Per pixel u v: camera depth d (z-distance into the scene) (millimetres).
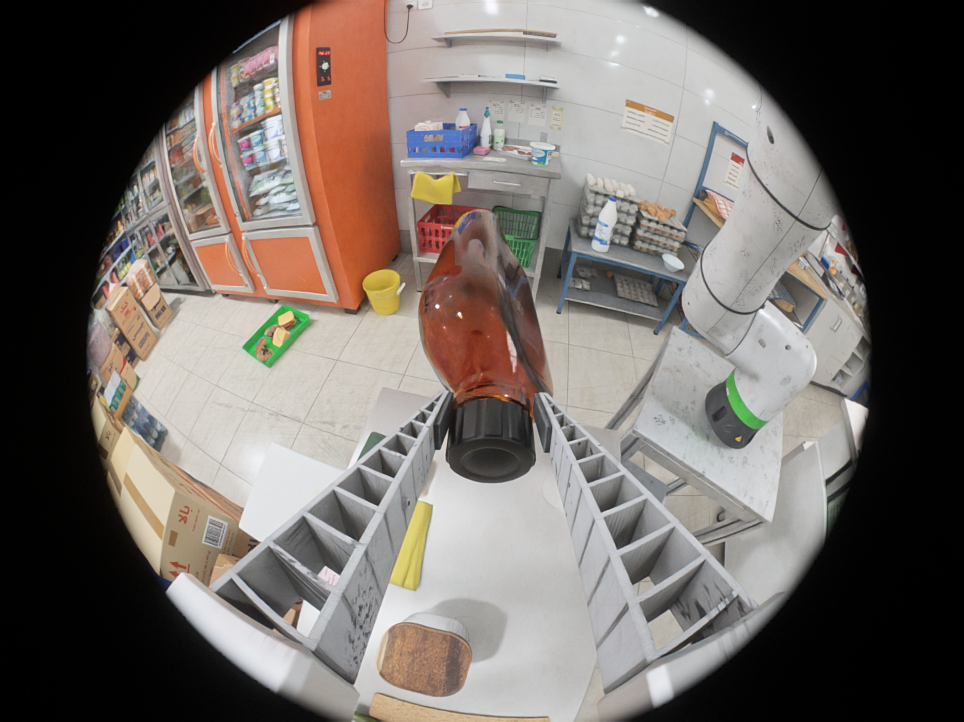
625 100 1043
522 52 960
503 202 1748
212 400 1280
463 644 212
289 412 1292
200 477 977
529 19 765
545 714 174
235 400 1300
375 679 214
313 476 681
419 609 307
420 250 1721
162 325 1649
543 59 973
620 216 1380
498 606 316
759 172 121
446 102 1278
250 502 599
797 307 1246
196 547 384
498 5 704
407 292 1885
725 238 239
